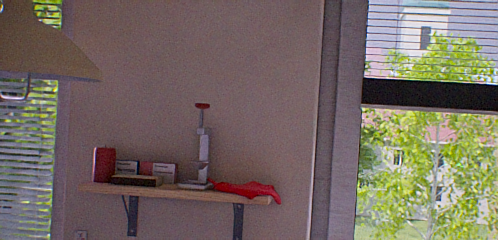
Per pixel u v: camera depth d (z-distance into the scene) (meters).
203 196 1.561
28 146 1.972
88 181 1.642
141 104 1.743
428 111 1.855
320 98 1.933
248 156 1.718
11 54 1.290
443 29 1.851
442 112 1.857
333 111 1.930
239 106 1.718
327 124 1.933
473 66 1.839
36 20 1.421
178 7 1.728
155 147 1.741
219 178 1.726
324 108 1.933
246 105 1.716
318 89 1.839
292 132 1.706
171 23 1.731
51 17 1.972
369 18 1.865
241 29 1.713
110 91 1.750
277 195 1.619
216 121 1.724
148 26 1.737
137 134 1.745
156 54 1.736
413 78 1.866
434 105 1.858
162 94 1.737
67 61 1.354
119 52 1.745
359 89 1.898
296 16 1.699
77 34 1.755
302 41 1.698
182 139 1.734
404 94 1.863
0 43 1.305
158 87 1.737
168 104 1.736
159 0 1.732
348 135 1.904
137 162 1.706
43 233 1.981
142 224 1.749
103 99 1.752
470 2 1.855
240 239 1.722
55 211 1.992
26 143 1.989
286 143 1.708
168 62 1.733
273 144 1.711
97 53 1.751
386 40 1.860
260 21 1.708
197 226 1.734
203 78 1.725
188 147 1.733
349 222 1.909
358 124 1.900
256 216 1.719
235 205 1.630
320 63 1.886
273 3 1.704
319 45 1.698
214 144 1.726
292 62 1.702
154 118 1.740
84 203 1.763
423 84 1.852
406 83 1.862
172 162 1.738
